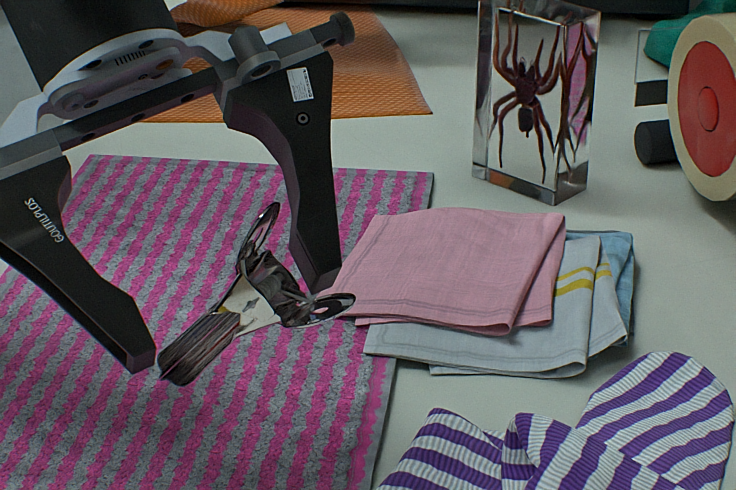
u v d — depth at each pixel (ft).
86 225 2.737
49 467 2.074
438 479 2.004
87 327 1.774
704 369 2.285
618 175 2.982
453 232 2.606
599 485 1.912
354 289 2.491
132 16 1.779
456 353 2.343
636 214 2.827
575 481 1.904
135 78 1.797
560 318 2.388
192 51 1.870
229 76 1.834
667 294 2.555
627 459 1.969
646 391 2.265
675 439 2.131
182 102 1.857
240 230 2.720
